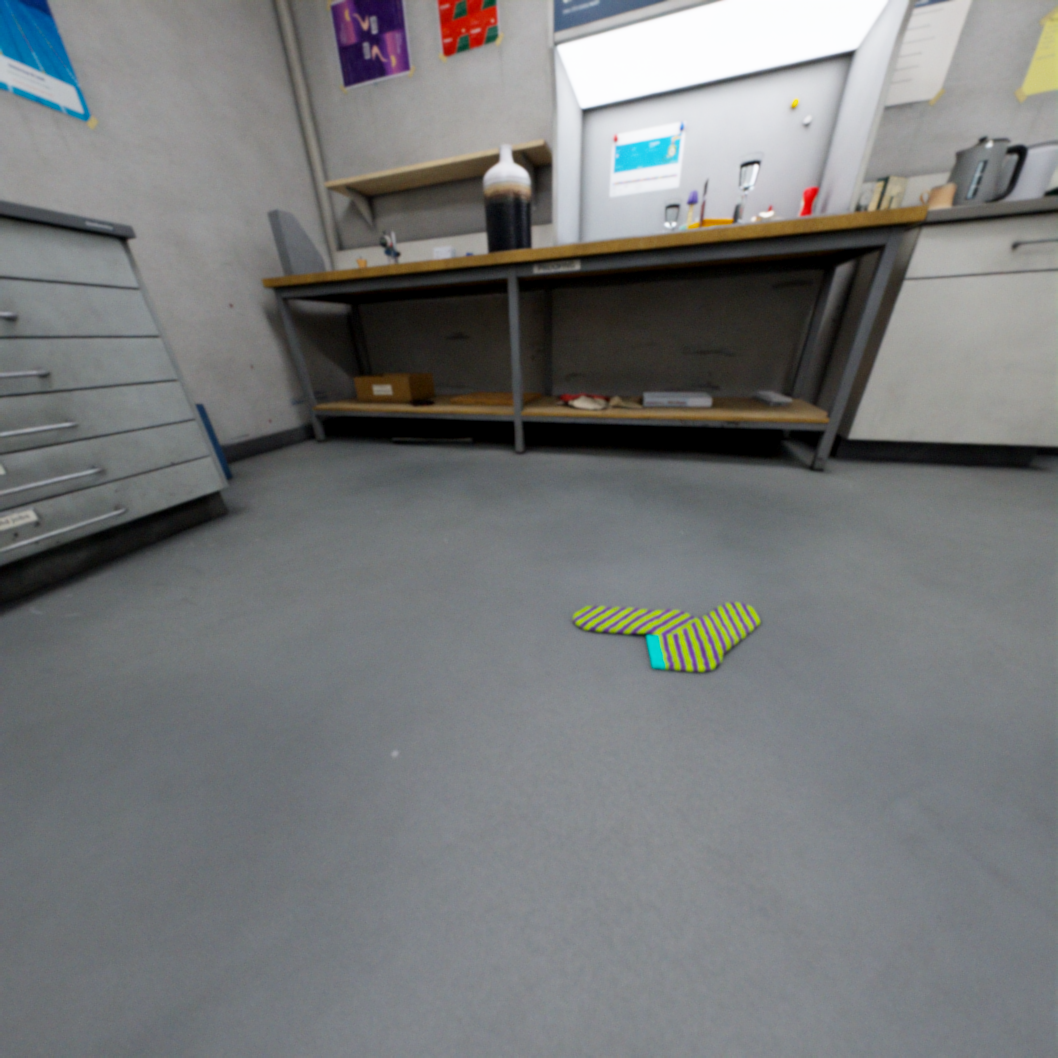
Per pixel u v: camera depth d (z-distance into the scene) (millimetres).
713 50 1432
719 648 714
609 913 401
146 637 815
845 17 1302
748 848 447
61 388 962
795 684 652
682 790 506
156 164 1634
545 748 565
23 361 900
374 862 447
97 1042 337
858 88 1378
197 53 1722
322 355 2535
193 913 412
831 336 1928
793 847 447
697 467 1719
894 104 1546
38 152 1335
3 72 1248
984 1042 321
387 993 357
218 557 1119
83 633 833
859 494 1381
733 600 861
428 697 653
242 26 1876
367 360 2695
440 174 2053
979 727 571
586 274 1991
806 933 383
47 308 925
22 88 1286
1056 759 526
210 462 1306
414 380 2303
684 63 1496
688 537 1133
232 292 1974
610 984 357
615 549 1084
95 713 646
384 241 2126
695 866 434
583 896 414
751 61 1498
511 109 1930
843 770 522
